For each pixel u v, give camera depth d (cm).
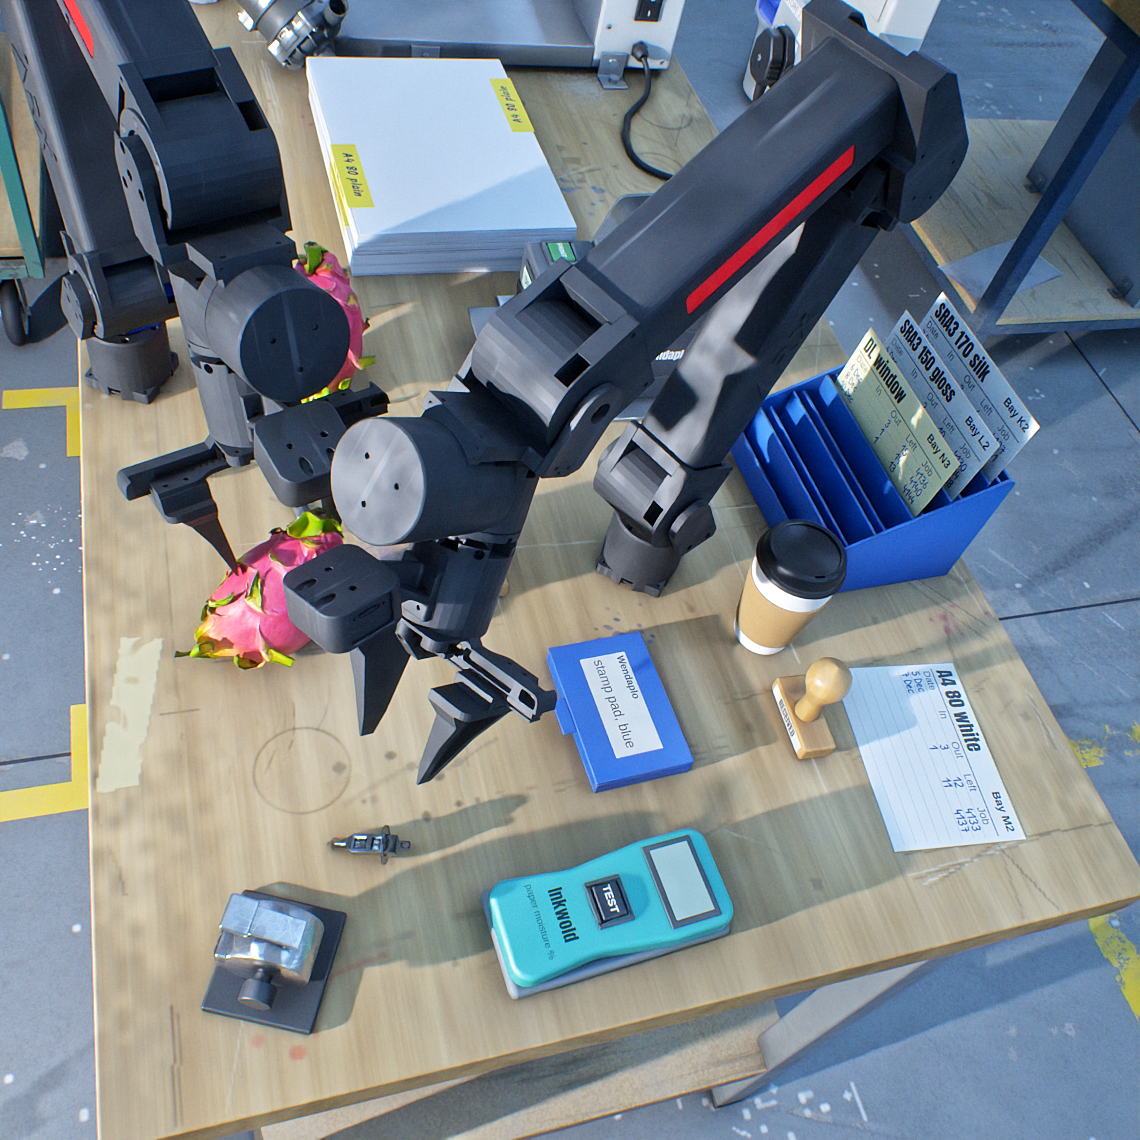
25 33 65.3
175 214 53.7
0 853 146.1
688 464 72.0
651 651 81.1
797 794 76.1
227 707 72.2
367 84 110.8
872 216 66.3
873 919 71.6
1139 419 248.7
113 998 60.4
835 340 107.4
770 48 104.5
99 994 60.4
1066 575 214.4
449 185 103.1
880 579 88.2
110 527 78.9
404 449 50.4
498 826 70.7
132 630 74.3
